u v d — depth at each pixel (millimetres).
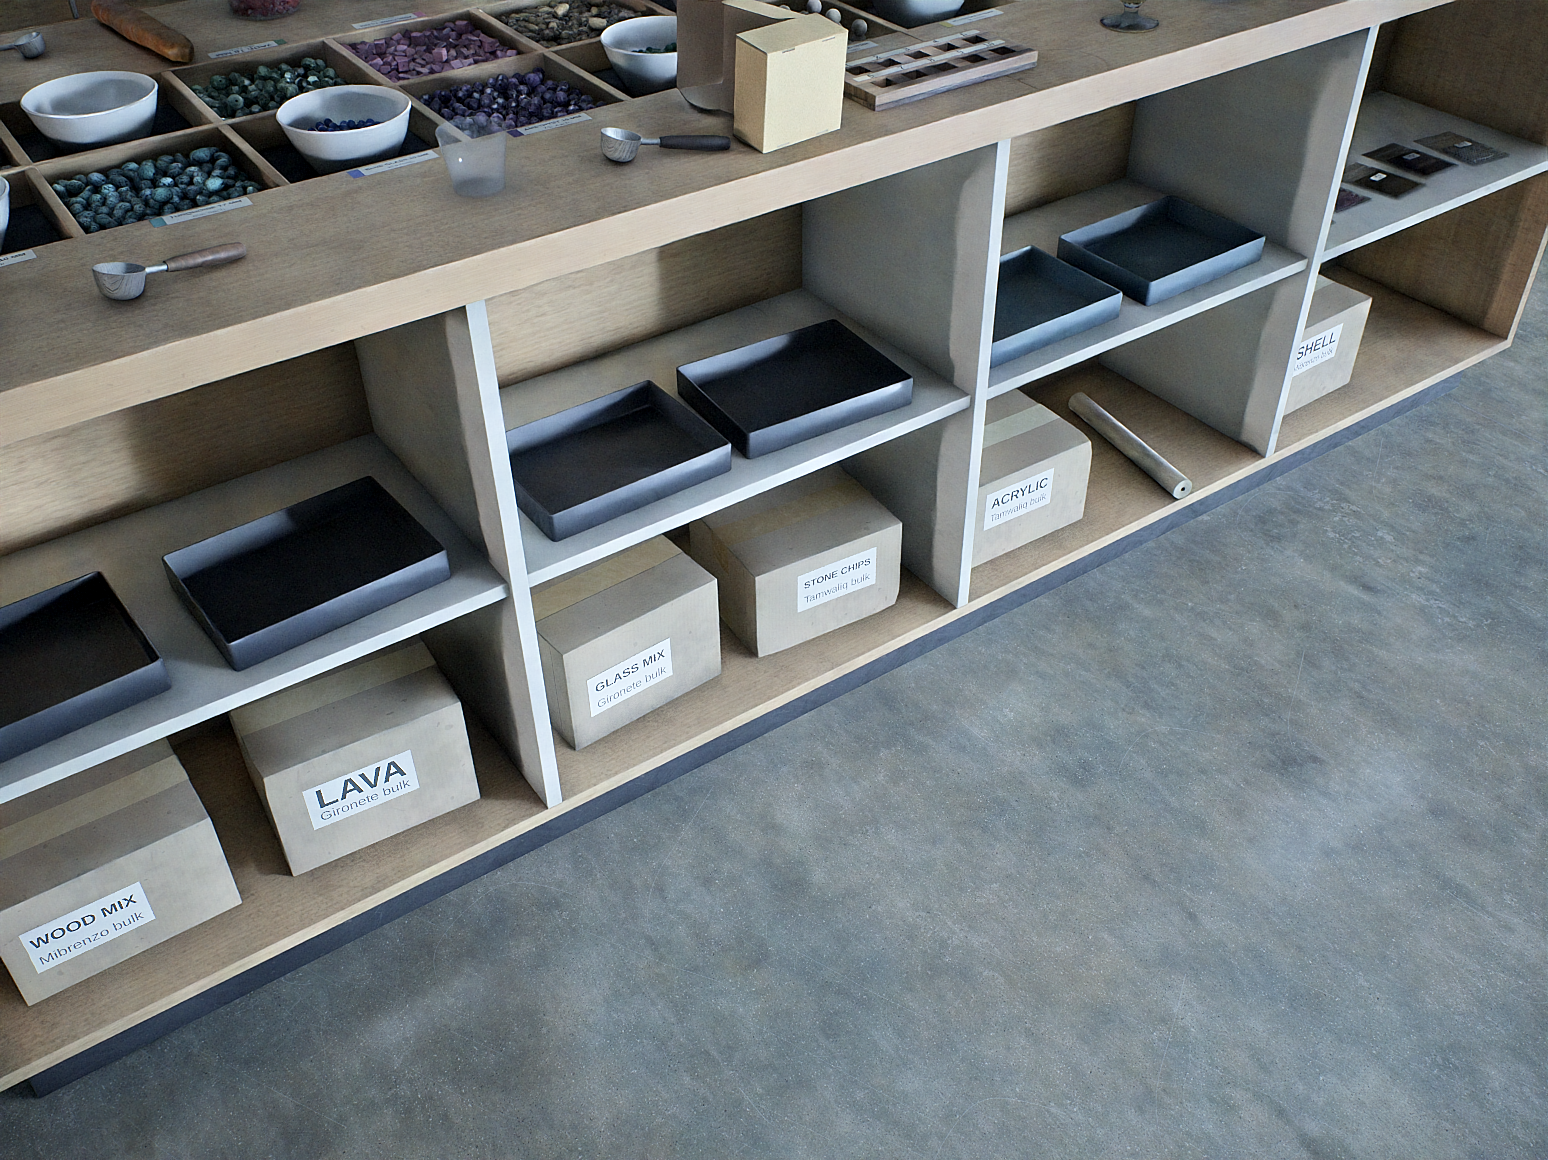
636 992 1732
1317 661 2183
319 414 1776
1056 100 1607
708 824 1940
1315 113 2082
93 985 1608
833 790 1986
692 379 1896
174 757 1675
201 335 1175
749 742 2061
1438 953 1764
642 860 1892
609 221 1346
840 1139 1580
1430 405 2748
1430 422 2701
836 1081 1636
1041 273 2144
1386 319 2768
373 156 1486
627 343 1996
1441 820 1932
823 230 2030
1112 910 1820
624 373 1940
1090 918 1811
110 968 1625
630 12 1815
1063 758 2029
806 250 2086
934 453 2005
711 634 1943
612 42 1699
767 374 1928
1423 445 2641
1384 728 2069
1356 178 2400
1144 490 2333
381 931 1808
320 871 1731
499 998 1728
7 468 1588
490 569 1607
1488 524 2449
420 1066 1657
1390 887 1844
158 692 1449
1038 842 1909
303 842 1704
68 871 1544
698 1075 1644
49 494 1631
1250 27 1744
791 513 2041
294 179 1514
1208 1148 1568
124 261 1281
